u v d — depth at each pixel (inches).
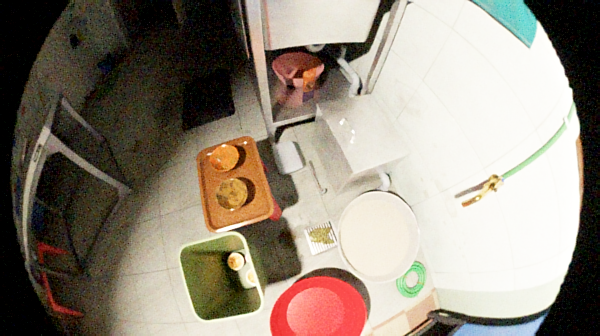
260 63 21.39
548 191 5.72
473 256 18.82
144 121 44.41
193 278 19.10
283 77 34.49
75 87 41.72
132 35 70.93
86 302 19.61
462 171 19.87
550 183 5.36
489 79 11.32
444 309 24.89
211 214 24.37
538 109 5.64
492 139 13.79
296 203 36.01
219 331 25.20
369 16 19.02
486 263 15.97
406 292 27.66
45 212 26.46
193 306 16.20
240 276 29.87
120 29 55.45
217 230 22.81
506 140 11.71
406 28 19.52
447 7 11.06
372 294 28.98
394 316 26.79
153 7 97.64
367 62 32.29
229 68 53.34
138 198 34.85
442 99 19.70
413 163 30.11
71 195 29.37
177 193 35.91
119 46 65.70
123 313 22.67
